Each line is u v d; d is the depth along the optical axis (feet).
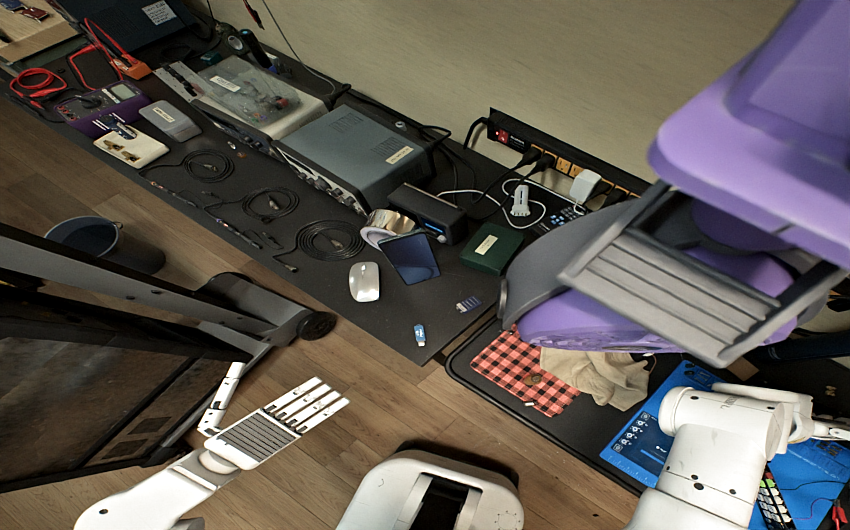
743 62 0.203
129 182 5.244
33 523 3.765
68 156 5.384
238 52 2.465
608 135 1.616
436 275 1.913
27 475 2.610
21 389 2.206
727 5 1.004
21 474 2.566
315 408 1.462
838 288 1.547
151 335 3.213
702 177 0.179
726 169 0.175
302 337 4.054
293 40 2.356
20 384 2.183
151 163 2.164
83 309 2.897
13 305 2.374
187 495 1.113
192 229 4.997
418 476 2.891
